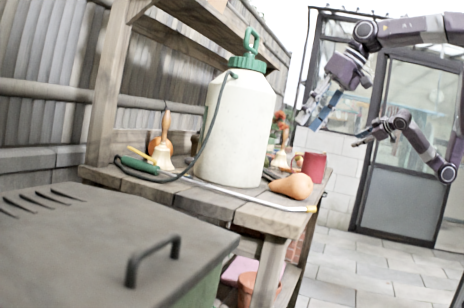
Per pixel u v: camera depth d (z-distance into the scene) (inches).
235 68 36.71
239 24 62.79
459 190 193.56
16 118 32.22
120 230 20.44
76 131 41.83
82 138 43.38
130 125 53.21
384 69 144.57
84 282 13.97
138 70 51.84
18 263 13.21
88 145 32.90
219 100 32.21
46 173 36.71
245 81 35.28
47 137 37.19
